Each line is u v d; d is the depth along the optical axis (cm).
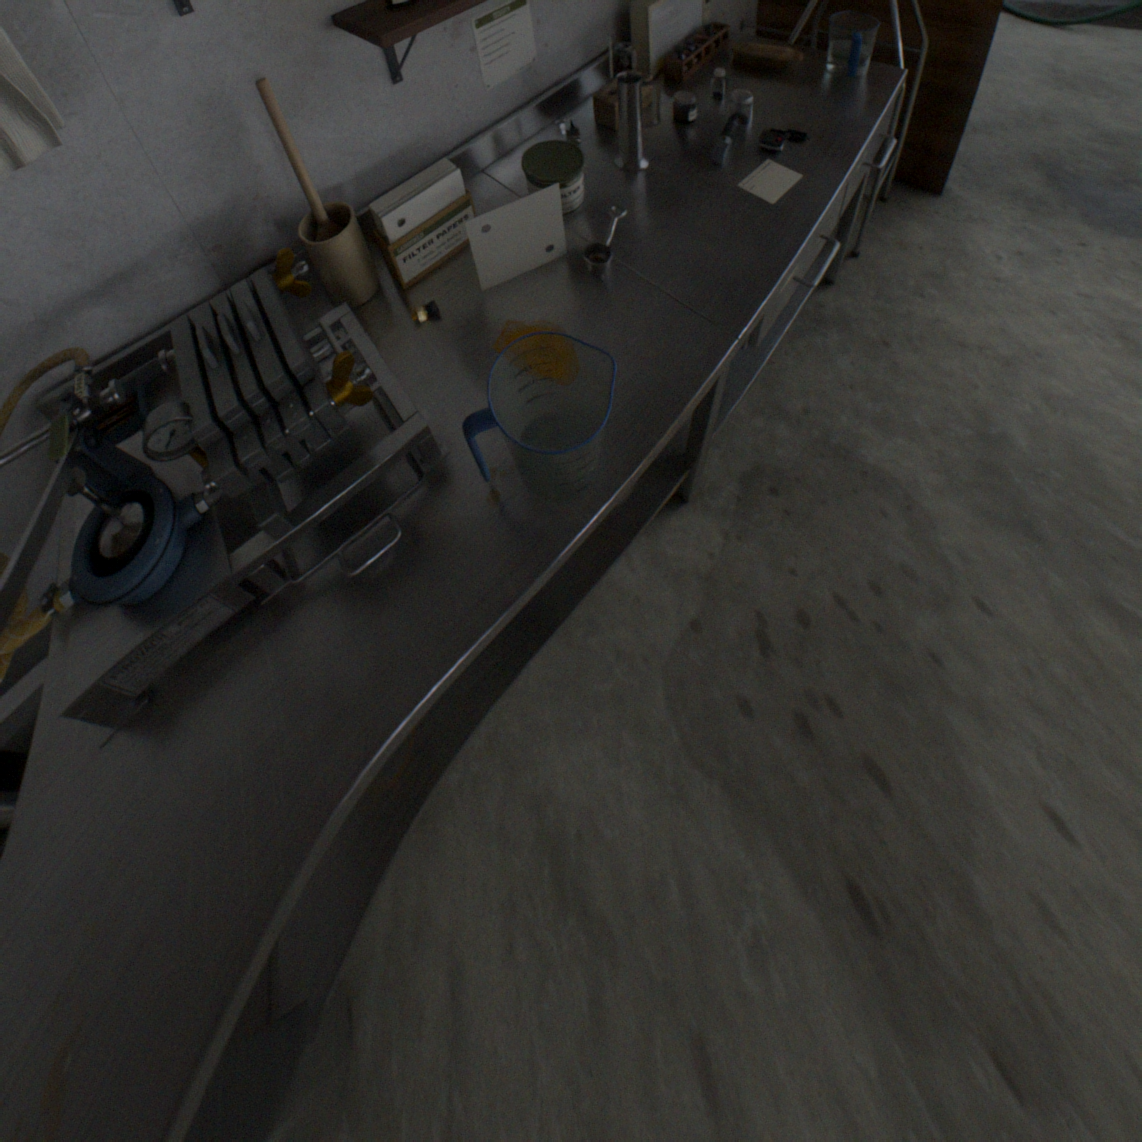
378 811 65.3
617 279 82.5
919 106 160.8
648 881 66.3
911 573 84.7
